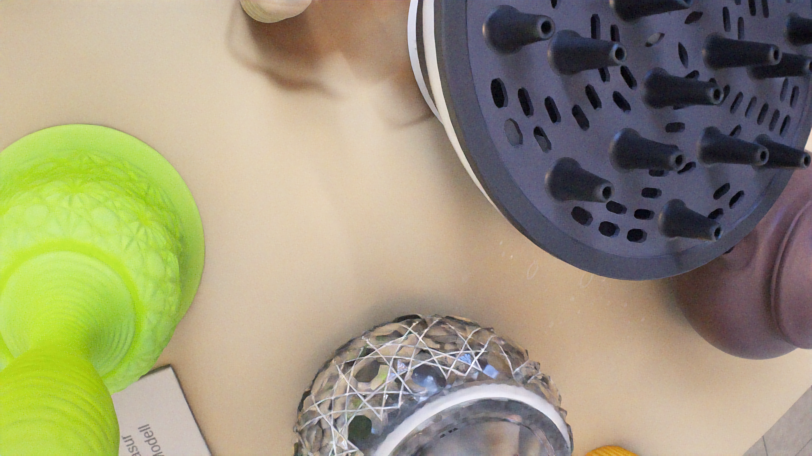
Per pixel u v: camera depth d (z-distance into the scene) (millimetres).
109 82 218
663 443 354
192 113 230
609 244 198
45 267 154
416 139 263
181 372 248
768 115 214
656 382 340
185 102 229
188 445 251
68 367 108
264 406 263
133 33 217
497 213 283
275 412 266
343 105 250
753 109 210
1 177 201
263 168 244
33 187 172
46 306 146
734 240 217
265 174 245
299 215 252
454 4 164
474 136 173
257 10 213
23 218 159
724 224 215
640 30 187
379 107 255
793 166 201
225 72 232
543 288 300
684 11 192
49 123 213
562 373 315
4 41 202
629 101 191
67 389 102
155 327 174
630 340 326
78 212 164
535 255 294
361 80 250
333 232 259
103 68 216
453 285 283
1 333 156
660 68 192
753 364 369
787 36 209
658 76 189
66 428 95
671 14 190
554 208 189
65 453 93
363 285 268
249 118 238
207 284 245
